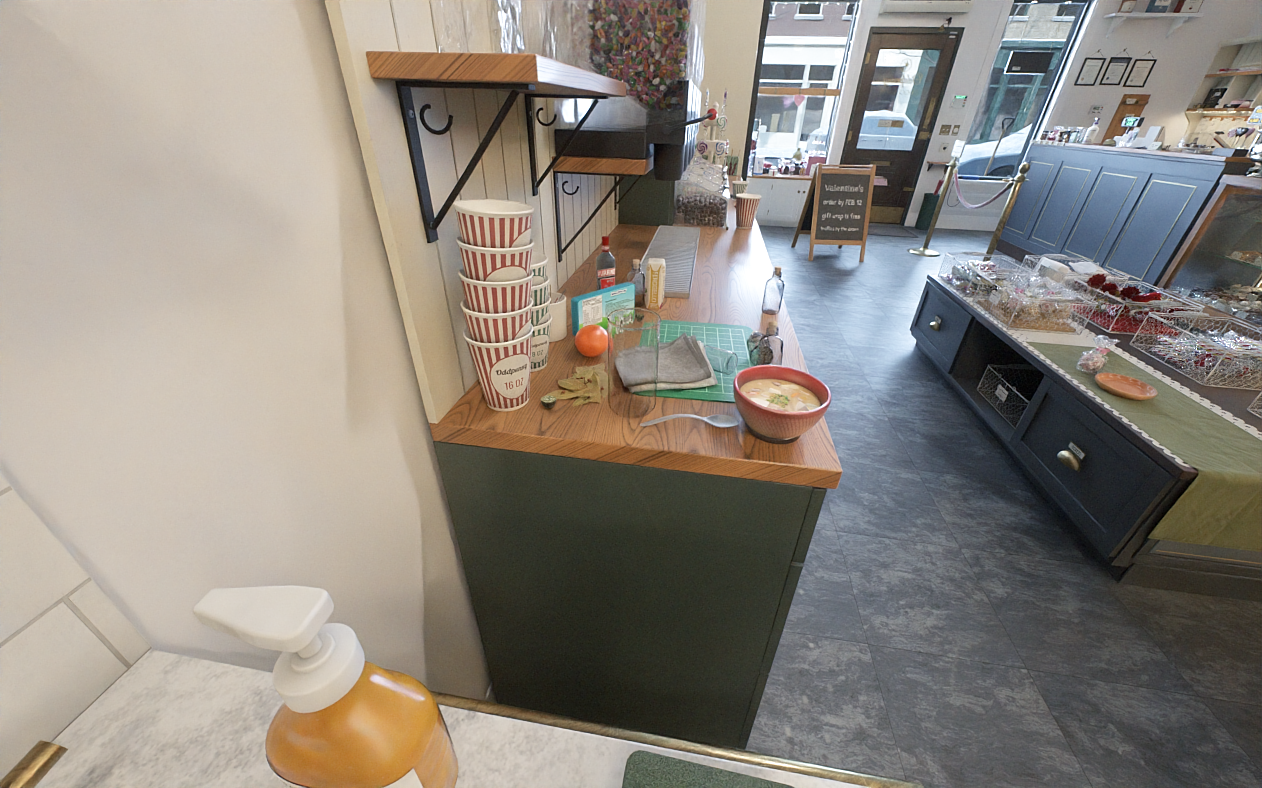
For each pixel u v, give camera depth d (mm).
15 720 264
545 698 978
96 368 291
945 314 2556
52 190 264
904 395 2451
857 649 1275
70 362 279
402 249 527
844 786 272
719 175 2758
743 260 1389
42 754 215
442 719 249
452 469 678
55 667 279
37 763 213
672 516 658
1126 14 4859
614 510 670
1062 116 5489
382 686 221
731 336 907
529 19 803
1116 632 1338
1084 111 5436
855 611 1373
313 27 420
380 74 450
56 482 278
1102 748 1088
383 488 584
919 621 1351
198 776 268
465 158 642
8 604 256
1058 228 4388
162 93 311
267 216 394
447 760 250
